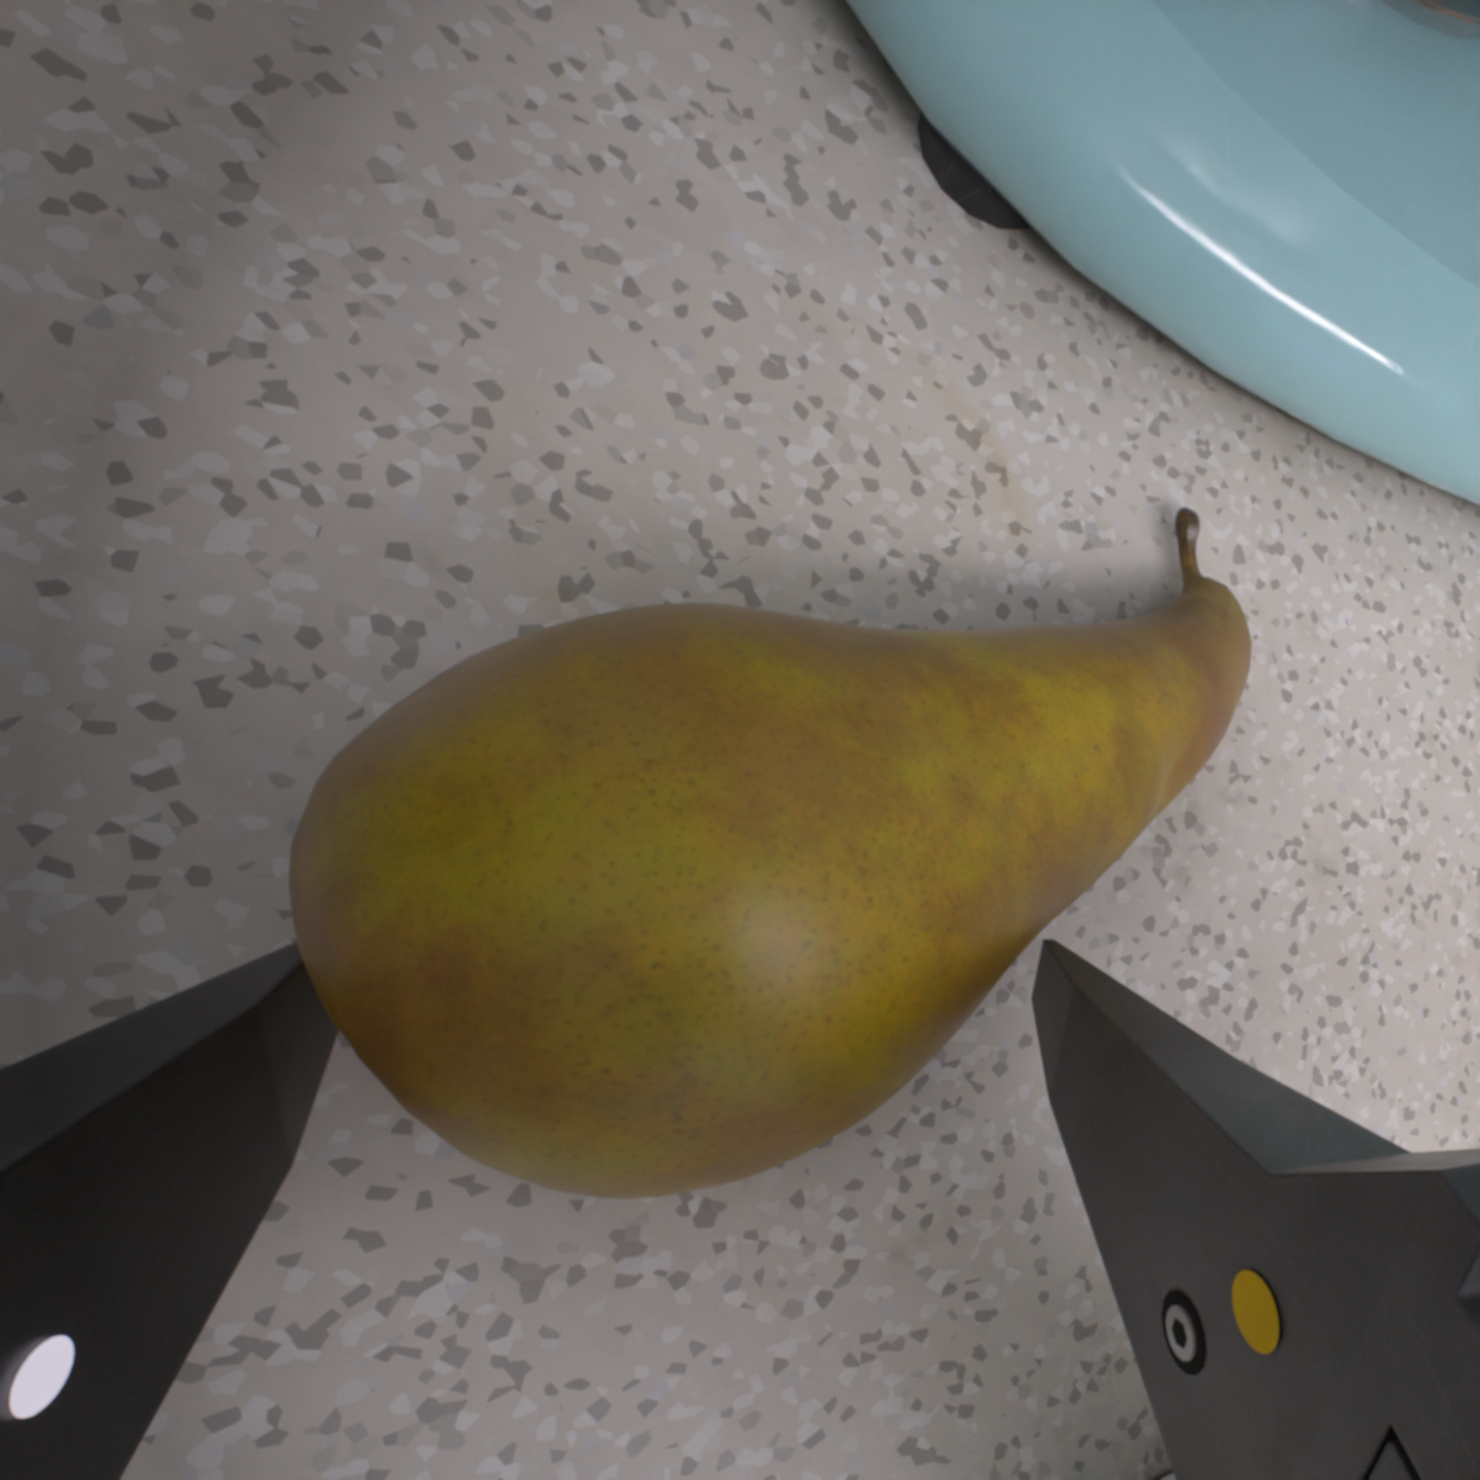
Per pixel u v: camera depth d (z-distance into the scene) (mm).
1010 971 152
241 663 106
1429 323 171
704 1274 126
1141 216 147
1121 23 138
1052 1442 150
